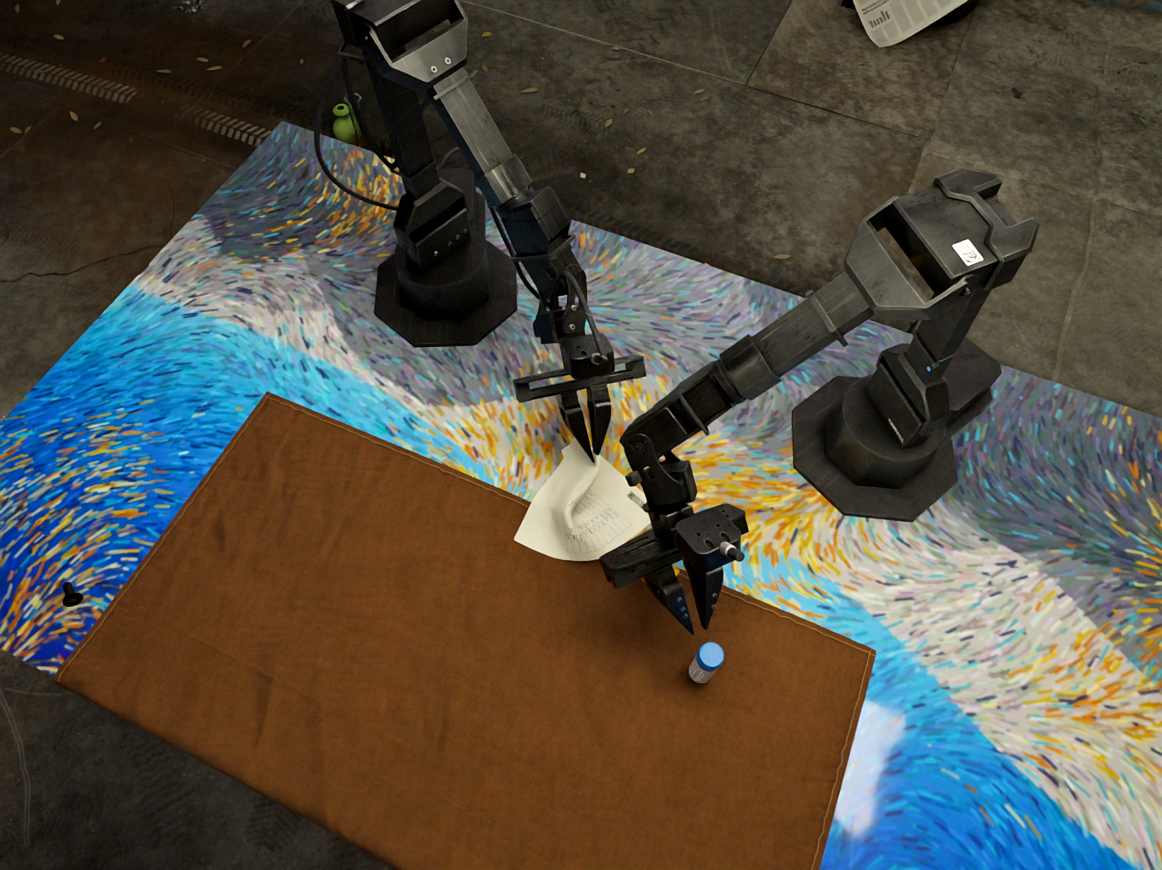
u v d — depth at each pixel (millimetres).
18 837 1453
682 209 2222
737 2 2690
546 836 800
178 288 1145
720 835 801
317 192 1239
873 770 832
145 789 1492
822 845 797
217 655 888
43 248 2146
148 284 1149
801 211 2220
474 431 1030
